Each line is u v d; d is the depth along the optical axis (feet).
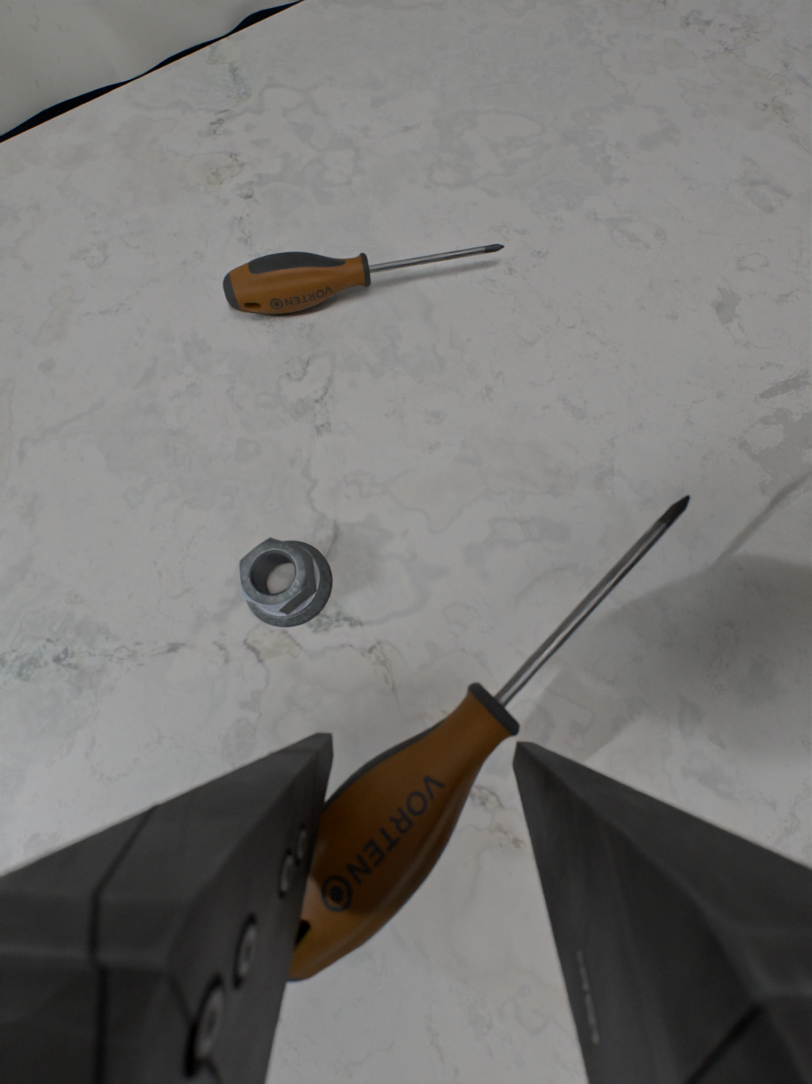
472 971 0.606
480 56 1.192
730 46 1.193
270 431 0.858
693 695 0.708
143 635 0.745
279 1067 0.578
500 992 0.599
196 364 0.907
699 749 0.684
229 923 0.182
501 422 0.859
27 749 0.695
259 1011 0.227
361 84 1.163
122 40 1.115
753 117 1.109
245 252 0.995
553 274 0.966
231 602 0.760
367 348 0.914
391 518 0.802
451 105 1.134
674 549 0.779
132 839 0.188
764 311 0.931
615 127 1.103
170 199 1.046
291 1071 0.577
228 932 0.182
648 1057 0.189
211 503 0.815
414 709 0.706
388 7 1.262
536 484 0.819
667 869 0.181
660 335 0.915
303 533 0.796
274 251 0.995
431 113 1.126
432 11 1.254
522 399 0.874
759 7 1.243
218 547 0.790
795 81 1.148
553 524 0.796
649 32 1.215
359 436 0.853
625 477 0.821
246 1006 0.207
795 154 1.068
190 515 0.808
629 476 0.822
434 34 1.223
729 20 1.227
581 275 0.965
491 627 0.743
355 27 1.236
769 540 0.782
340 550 0.786
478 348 0.911
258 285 0.850
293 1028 0.590
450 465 0.833
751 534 0.786
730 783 0.670
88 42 1.093
